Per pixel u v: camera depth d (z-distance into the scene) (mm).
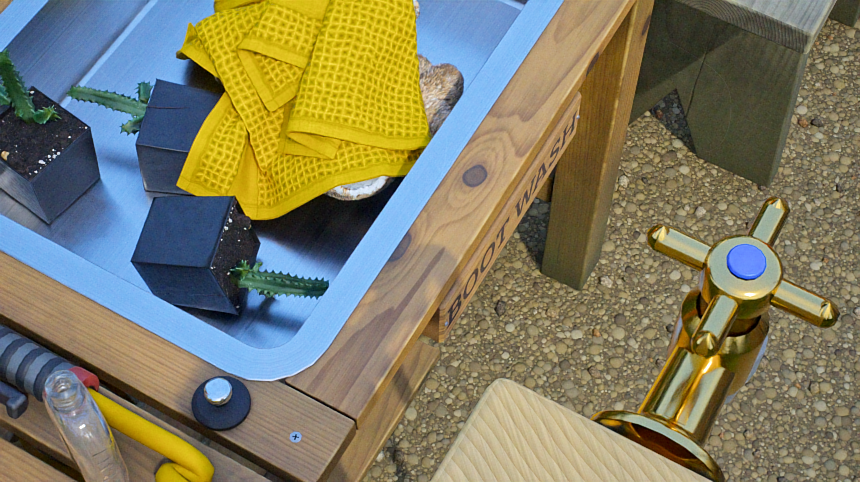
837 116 1855
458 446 426
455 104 1255
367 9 1180
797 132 1841
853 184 1800
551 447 425
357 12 1178
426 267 1084
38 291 1072
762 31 1377
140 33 1336
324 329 1054
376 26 1180
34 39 1222
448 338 1684
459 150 1138
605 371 1663
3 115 1200
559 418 430
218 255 1135
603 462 423
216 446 1390
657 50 1700
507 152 1139
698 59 1675
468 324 1694
